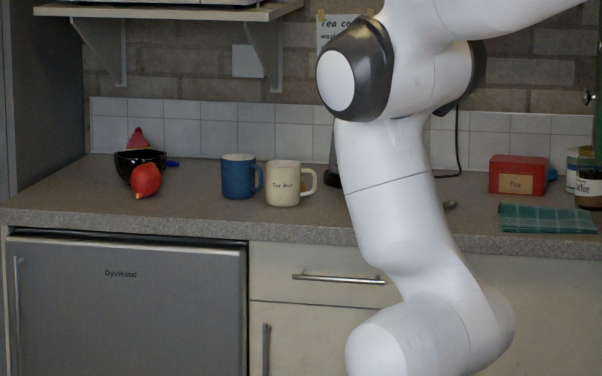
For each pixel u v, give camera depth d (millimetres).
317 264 2770
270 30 3186
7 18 2934
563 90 3164
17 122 3002
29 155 3080
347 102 1422
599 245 2599
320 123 3296
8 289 2888
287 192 2855
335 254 2757
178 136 3380
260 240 2743
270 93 3315
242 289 2781
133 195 2969
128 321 2844
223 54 3318
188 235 2773
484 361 1541
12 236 2865
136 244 2808
